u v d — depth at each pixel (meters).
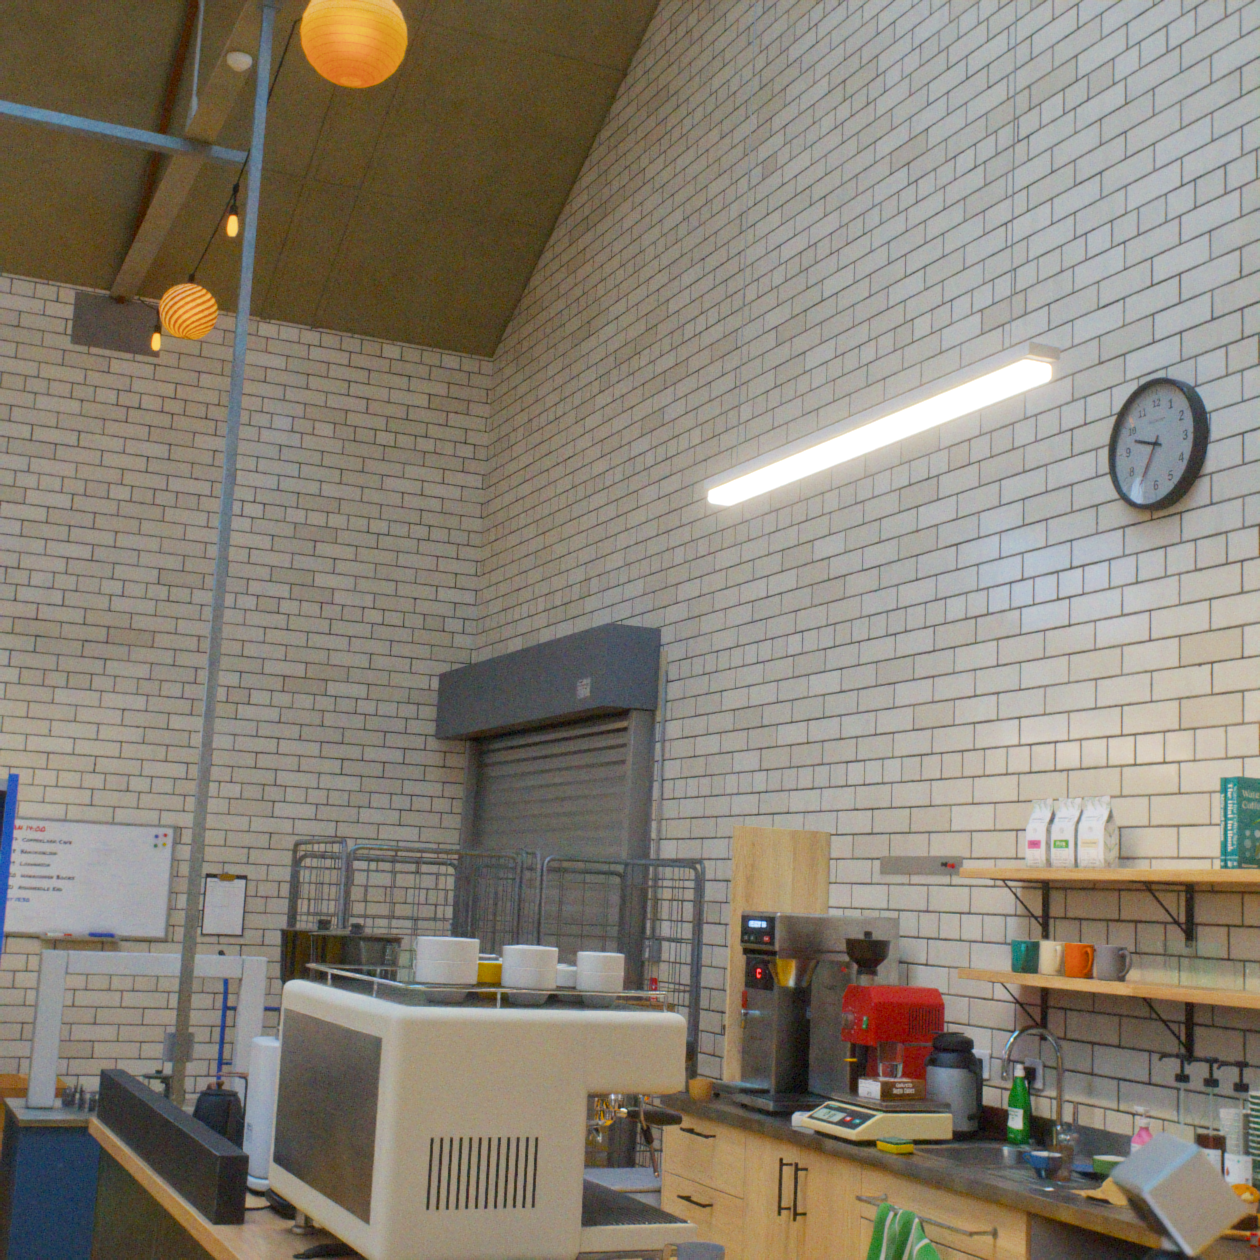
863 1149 5.022
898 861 6.191
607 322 9.223
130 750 9.733
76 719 9.637
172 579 9.934
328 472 10.372
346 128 9.345
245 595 10.090
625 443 8.833
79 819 9.567
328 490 10.359
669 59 8.840
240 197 9.597
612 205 9.334
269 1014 9.868
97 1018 9.499
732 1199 5.724
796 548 7.114
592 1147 7.583
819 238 7.214
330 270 10.109
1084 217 5.623
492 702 9.420
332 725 10.205
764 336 7.569
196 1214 3.541
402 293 10.334
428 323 10.557
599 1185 3.369
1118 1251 4.467
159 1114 4.055
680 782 7.855
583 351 9.493
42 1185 5.986
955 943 5.842
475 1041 2.865
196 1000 9.718
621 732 8.447
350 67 5.677
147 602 9.864
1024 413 5.805
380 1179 2.793
